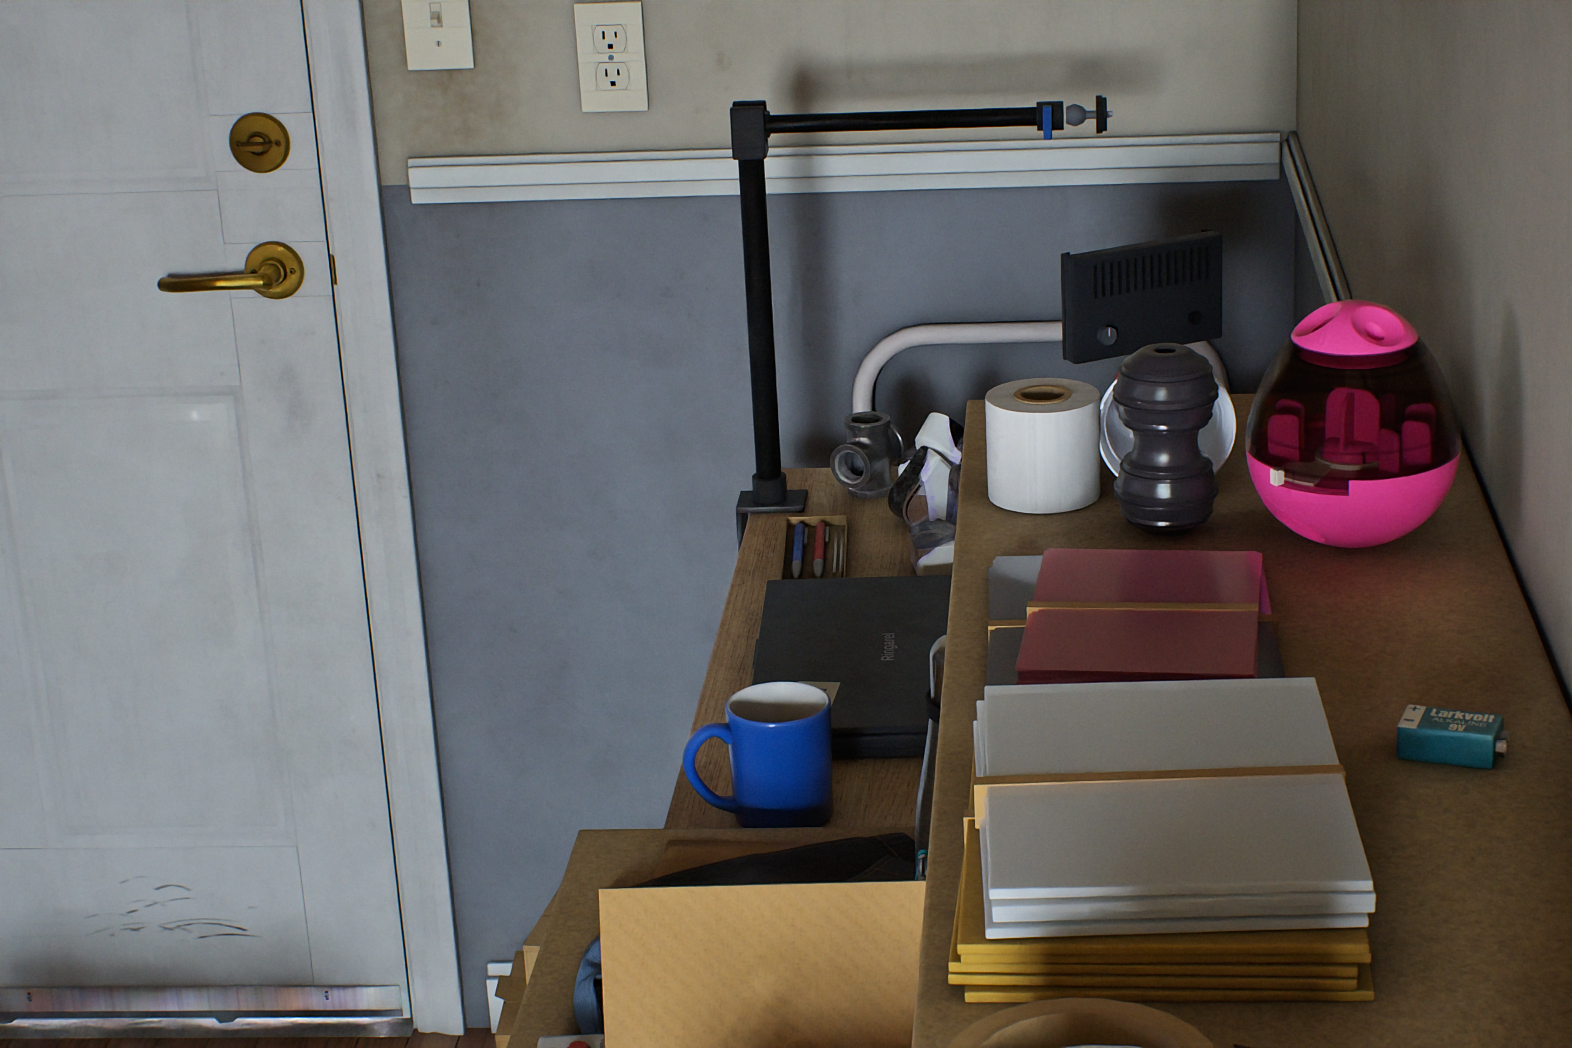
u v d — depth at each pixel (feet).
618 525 10.693
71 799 11.273
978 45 9.989
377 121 10.231
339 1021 11.535
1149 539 5.377
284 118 10.257
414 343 10.505
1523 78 5.033
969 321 10.330
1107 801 4.039
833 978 5.007
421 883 11.229
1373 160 7.514
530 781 11.081
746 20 10.016
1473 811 4.288
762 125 9.080
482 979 11.394
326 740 11.090
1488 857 4.152
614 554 10.734
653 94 10.128
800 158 10.123
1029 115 9.036
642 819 11.104
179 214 10.407
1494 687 4.694
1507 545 5.321
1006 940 3.824
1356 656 4.834
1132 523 5.380
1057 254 10.223
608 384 10.507
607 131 10.185
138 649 11.022
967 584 5.212
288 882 11.315
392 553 10.750
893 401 10.454
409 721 10.984
